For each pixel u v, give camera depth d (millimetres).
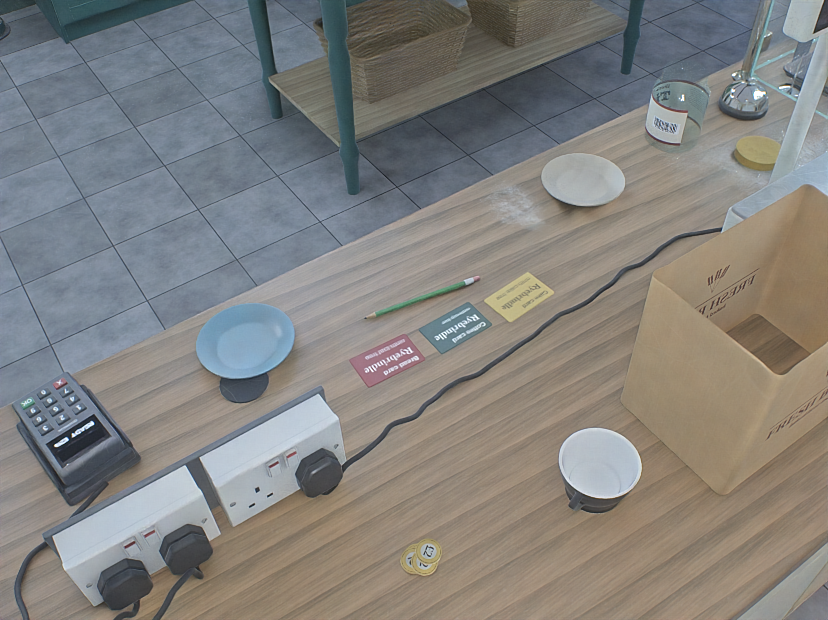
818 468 926
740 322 1080
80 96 3220
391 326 1097
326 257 1193
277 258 2537
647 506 902
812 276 984
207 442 981
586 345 1063
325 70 2919
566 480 866
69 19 3438
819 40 1016
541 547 874
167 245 2596
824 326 1002
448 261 1178
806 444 948
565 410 994
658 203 1250
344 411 1005
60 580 865
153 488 823
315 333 1094
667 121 1292
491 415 993
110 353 2296
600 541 876
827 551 1105
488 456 954
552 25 3005
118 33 3560
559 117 2998
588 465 931
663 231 1206
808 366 780
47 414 965
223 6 3690
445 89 2807
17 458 973
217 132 3010
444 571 860
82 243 2619
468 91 2811
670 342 861
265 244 2582
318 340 1085
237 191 2769
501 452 957
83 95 3224
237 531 899
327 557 875
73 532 792
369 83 2684
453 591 844
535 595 838
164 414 1011
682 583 840
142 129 3044
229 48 3427
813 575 1201
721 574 845
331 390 1028
